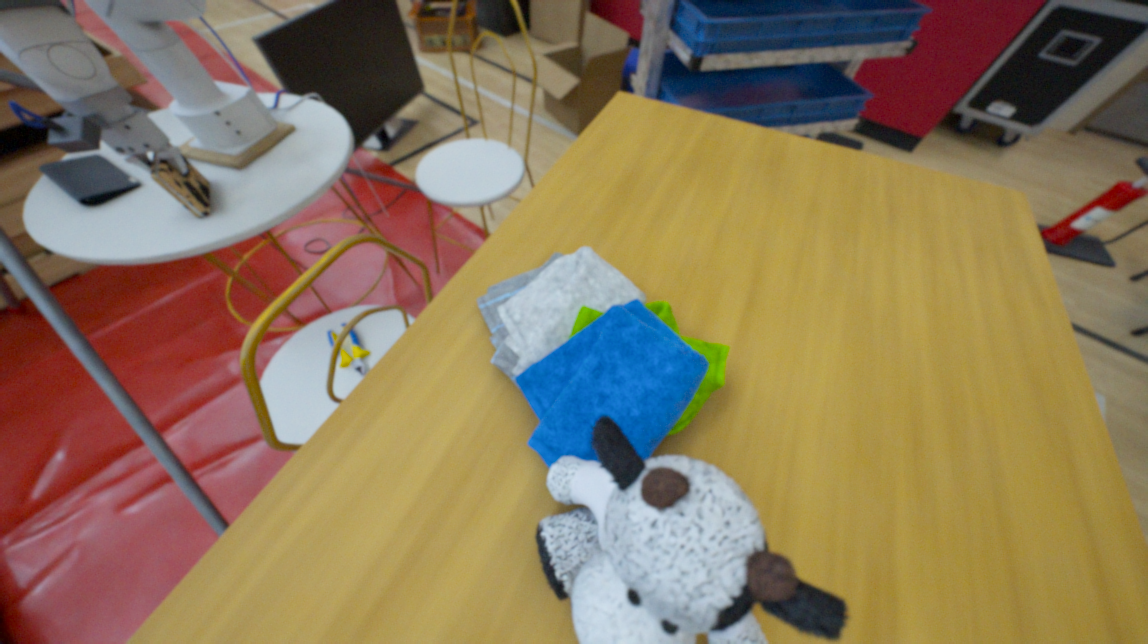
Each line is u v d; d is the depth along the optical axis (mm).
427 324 446
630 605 179
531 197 585
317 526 324
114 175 700
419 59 2664
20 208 1278
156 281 1469
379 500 337
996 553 326
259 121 766
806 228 560
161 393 1210
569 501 288
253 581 301
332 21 1607
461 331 441
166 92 2307
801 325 459
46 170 684
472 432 374
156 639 280
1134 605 307
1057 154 2166
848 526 335
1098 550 329
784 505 343
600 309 395
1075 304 1524
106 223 640
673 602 161
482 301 449
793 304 477
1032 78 1879
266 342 1327
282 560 310
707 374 384
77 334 717
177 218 652
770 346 440
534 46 2845
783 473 359
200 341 1322
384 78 1957
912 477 360
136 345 1307
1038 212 1858
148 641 279
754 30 773
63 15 443
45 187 689
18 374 1234
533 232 540
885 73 1950
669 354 328
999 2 1575
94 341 1311
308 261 1549
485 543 320
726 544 167
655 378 328
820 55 838
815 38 815
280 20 3007
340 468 352
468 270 496
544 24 2792
